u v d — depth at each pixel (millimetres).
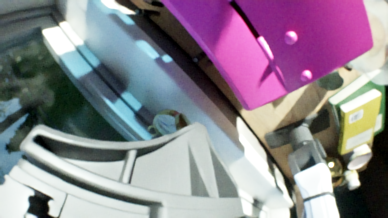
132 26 185
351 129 171
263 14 60
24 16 83
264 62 78
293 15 53
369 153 166
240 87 95
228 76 94
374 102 116
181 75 213
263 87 88
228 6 65
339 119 194
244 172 228
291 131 279
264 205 314
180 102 176
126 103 195
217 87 332
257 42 72
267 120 309
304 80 71
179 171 67
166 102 185
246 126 348
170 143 79
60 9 136
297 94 241
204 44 85
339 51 50
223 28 74
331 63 57
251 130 364
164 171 61
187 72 259
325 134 260
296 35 59
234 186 63
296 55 66
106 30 142
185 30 248
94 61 174
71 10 133
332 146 269
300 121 267
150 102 196
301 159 192
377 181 304
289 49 66
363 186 391
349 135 179
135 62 161
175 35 261
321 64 61
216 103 280
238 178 248
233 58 84
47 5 118
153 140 61
